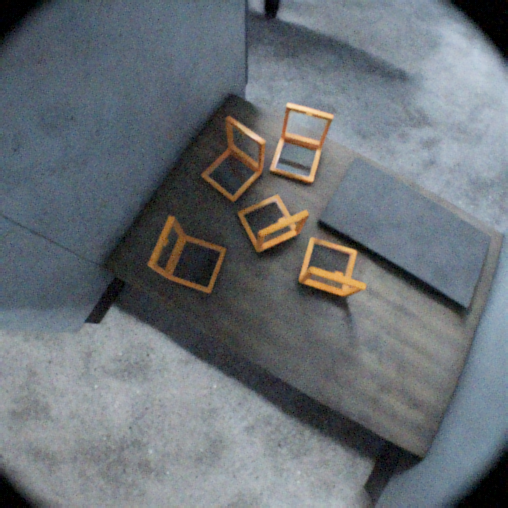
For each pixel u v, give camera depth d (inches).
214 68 21.33
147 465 23.22
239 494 22.56
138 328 26.44
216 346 25.95
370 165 22.71
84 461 23.21
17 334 26.27
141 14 12.79
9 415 24.14
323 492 22.49
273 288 20.91
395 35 36.84
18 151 11.14
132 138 17.48
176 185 23.25
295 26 37.07
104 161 16.33
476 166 30.88
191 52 17.89
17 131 10.63
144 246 21.88
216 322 20.30
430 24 37.99
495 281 20.48
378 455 23.21
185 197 22.95
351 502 22.17
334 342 19.85
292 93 33.60
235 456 23.44
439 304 20.44
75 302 20.65
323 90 33.73
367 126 32.26
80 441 23.69
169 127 20.38
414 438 17.98
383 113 32.80
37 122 11.26
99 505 22.13
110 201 18.72
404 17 38.20
